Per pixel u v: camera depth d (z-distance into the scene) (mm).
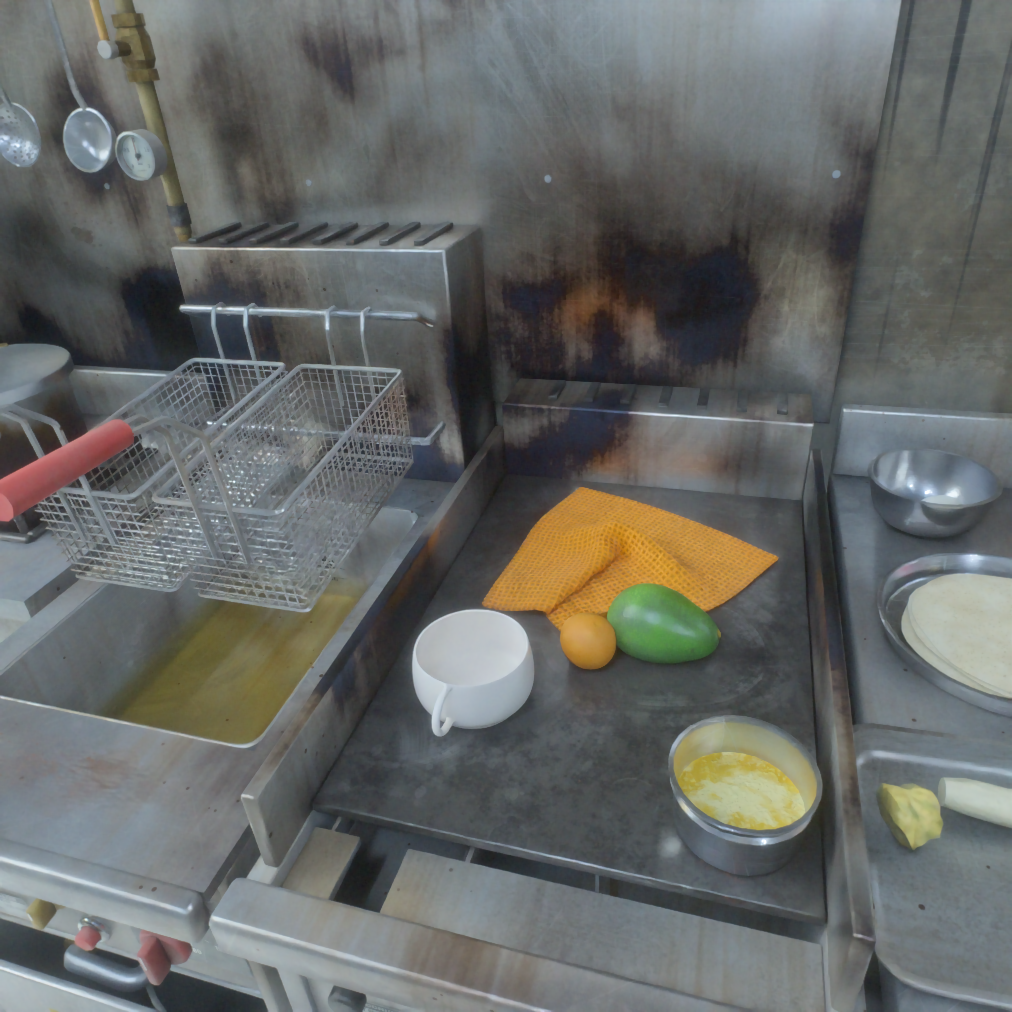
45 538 957
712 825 507
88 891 544
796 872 526
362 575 1045
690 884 523
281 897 527
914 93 782
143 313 1185
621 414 944
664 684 684
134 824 590
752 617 754
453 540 861
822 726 604
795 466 915
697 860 537
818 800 509
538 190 929
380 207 994
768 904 508
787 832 500
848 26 766
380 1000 603
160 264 1131
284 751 558
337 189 998
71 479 519
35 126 1023
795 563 825
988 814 532
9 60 1035
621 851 547
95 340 1238
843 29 768
